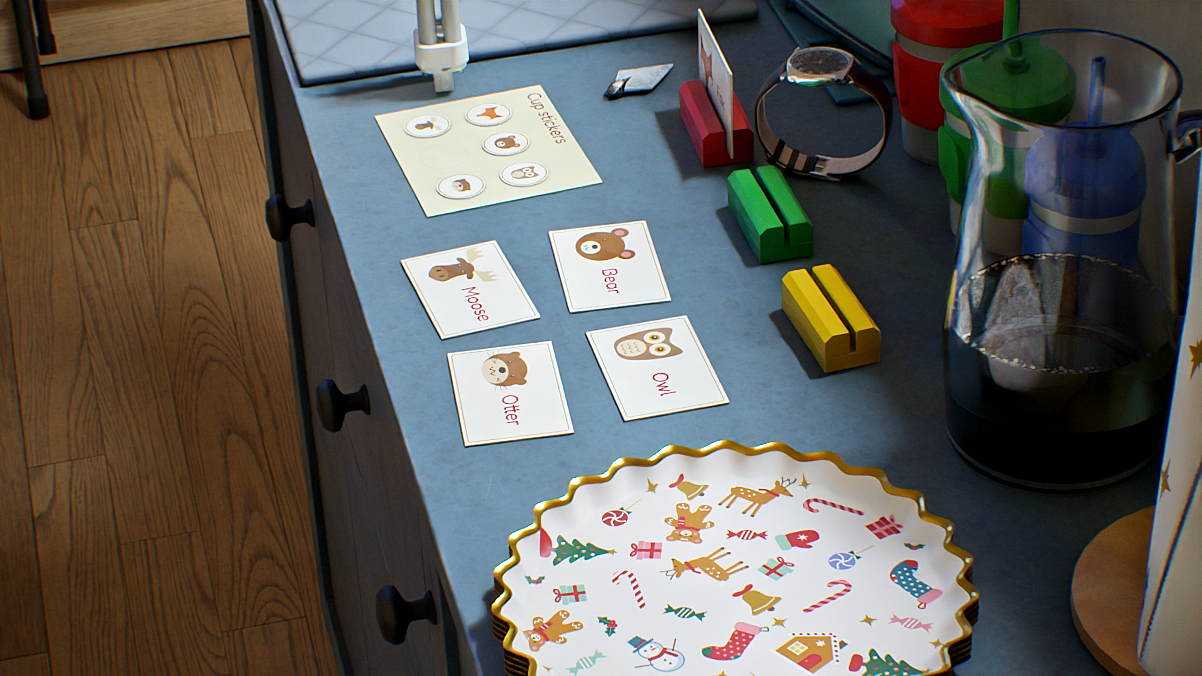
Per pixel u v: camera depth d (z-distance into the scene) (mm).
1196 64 1487
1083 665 1265
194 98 3562
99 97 3575
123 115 3531
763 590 1296
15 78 3628
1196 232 1178
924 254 1567
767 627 1273
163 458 2897
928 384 1458
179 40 3676
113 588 2716
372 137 1707
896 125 1693
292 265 2288
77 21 3633
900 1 1609
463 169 1666
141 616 2678
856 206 1614
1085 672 1260
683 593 1297
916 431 1423
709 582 1303
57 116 3536
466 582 1334
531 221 1615
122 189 3373
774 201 1580
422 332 1520
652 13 1813
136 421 2956
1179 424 1178
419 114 1726
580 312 1531
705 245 1584
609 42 1800
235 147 3449
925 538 1319
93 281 3197
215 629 2656
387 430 1636
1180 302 1515
